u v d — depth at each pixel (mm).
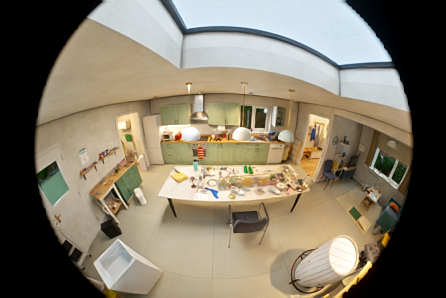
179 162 4057
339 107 1661
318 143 4318
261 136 4185
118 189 1728
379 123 649
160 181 3094
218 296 602
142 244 1225
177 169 2438
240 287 750
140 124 3241
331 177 2354
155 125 3365
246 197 1732
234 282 845
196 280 849
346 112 1608
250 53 724
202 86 1916
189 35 633
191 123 3883
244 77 1141
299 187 1836
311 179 3106
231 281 865
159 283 629
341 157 2323
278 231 1695
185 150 3837
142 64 467
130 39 184
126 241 1127
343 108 1549
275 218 2011
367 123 990
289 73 779
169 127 4078
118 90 875
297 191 1744
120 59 288
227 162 4087
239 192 1776
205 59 744
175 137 3765
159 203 2314
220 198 1717
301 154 3859
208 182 2071
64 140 536
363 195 1602
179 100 3718
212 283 825
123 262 481
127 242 1118
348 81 590
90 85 345
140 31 202
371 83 280
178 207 2297
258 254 1307
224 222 2015
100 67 241
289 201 2409
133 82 797
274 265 1040
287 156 4613
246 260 1224
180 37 587
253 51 715
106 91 694
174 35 487
